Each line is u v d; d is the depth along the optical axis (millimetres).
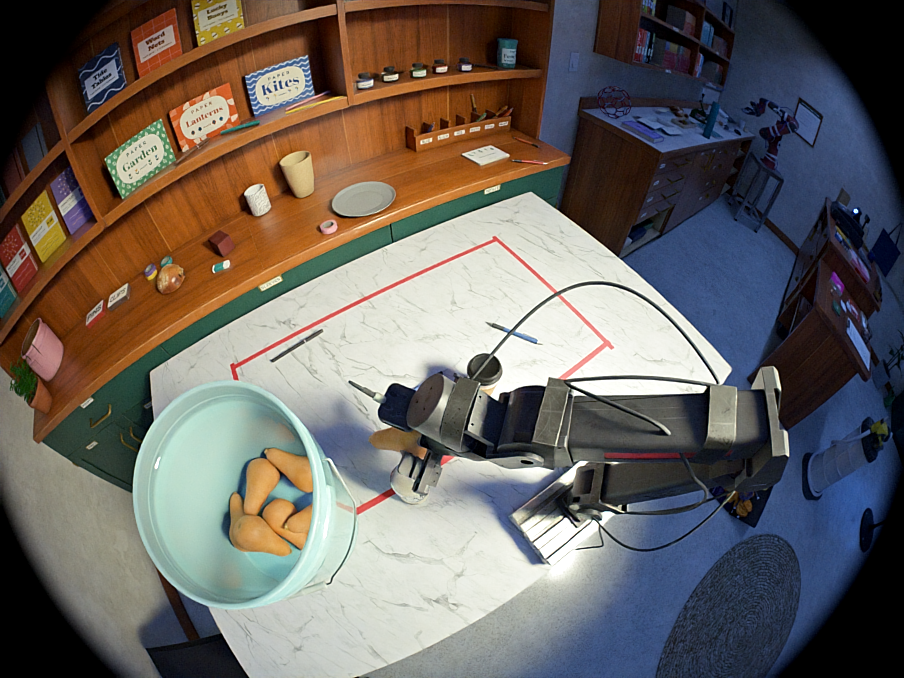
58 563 325
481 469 626
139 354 724
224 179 916
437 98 1156
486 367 633
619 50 1191
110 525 786
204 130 731
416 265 936
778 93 1612
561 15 1071
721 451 213
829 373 995
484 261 945
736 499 1177
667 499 1267
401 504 587
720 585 945
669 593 997
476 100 1251
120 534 821
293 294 883
